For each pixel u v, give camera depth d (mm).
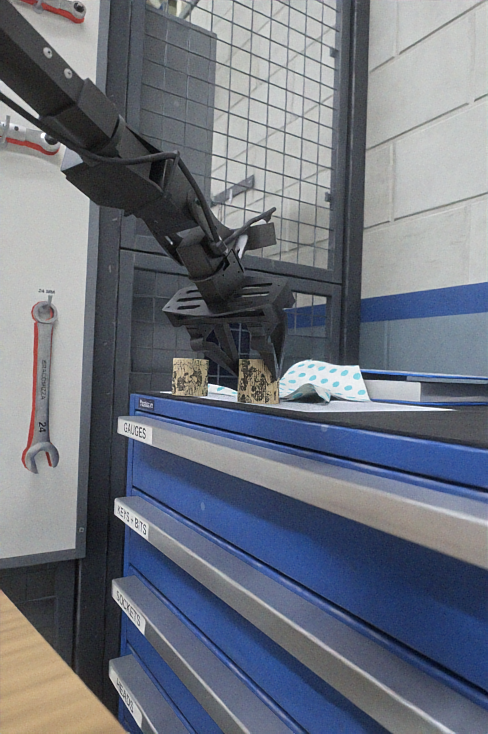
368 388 788
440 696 298
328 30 1437
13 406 838
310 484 371
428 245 1122
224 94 1933
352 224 1267
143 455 735
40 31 852
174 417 653
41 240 858
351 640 360
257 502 487
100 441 940
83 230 895
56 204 870
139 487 744
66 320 882
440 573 316
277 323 505
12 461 838
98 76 901
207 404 591
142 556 725
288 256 1553
